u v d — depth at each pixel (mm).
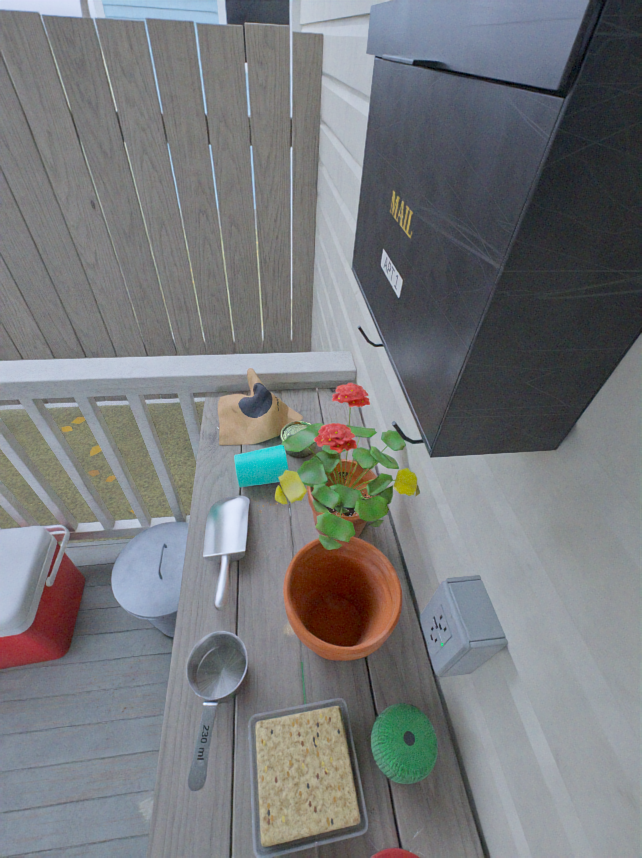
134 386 948
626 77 145
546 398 264
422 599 618
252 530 714
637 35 137
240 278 1741
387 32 318
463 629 394
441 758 499
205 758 449
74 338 1853
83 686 1244
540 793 351
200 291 1762
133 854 997
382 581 546
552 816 336
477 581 429
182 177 1447
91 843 1009
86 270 1641
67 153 1358
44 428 1045
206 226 1574
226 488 777
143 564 1177
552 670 327
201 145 1385
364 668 566
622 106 151
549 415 277
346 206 1059
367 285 451
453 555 501
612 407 256
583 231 185
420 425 313
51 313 1754
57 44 1172
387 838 446
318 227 1545
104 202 1474
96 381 925
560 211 177
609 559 265
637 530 249
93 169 1399
